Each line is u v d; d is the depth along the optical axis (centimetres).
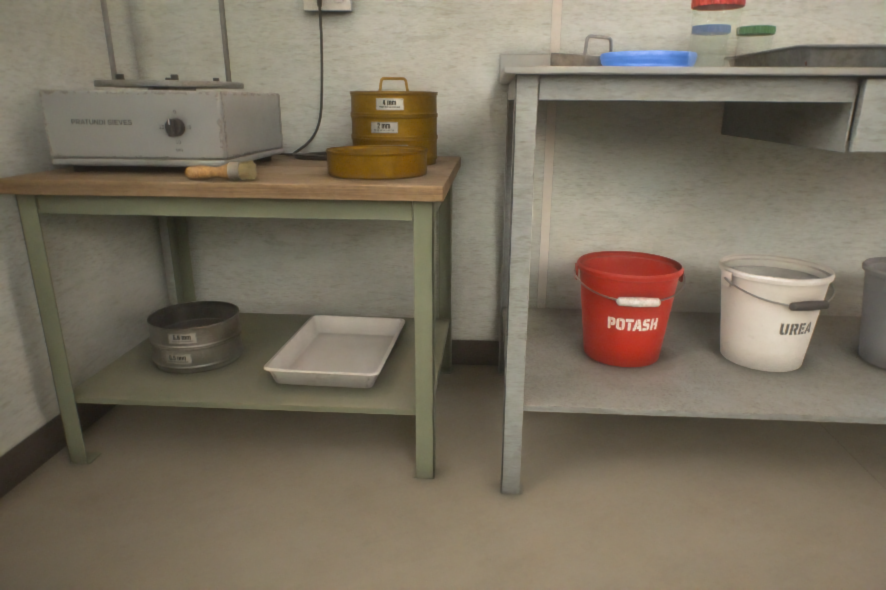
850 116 100.9
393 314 183.8
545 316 169.6
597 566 106.2
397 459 137.3
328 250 179.1
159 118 119.7
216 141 120.4
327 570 104.8
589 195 169.8
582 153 166.6
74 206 117.7
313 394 132.5
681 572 105.0
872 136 99.9
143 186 112.9
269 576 103.4
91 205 117.4
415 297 118.5
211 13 161.7
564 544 111.4
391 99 136.1
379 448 141.6
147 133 120.8
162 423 151.7
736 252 172.1
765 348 133.9
